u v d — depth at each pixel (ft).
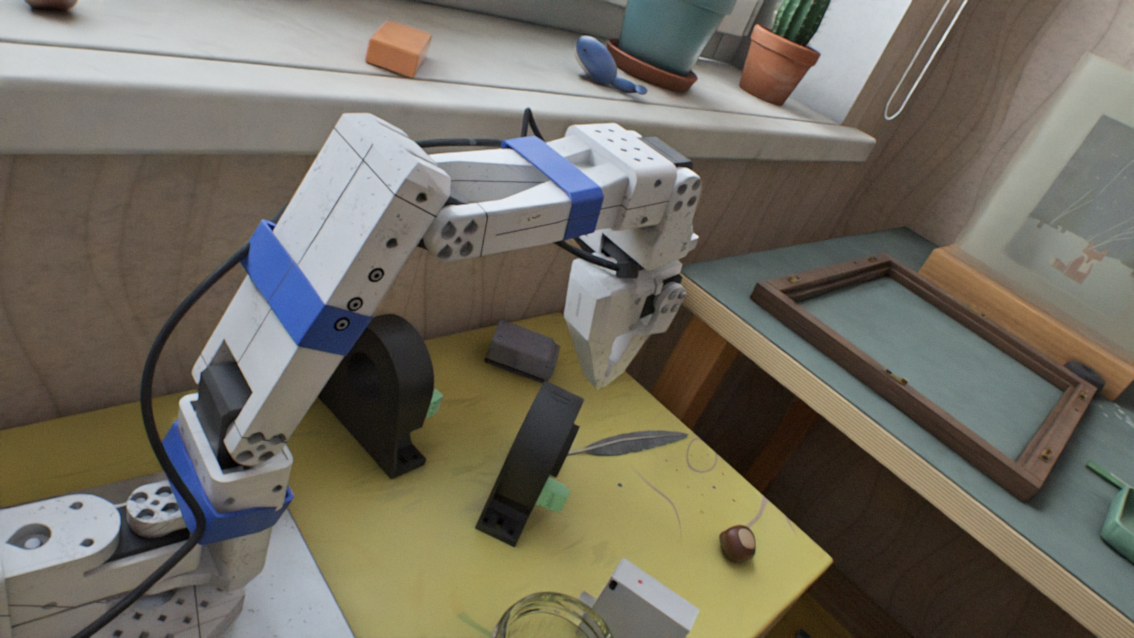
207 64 1.193
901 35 3.048
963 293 2.897
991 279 2.893
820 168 3.336
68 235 1.247
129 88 1.038
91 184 1.222
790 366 1.955
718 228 2.995
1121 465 2.149
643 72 2.352
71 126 1.012
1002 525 1.643
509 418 1.884
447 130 1.495
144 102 1.061
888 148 3.746
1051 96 3.212
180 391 1.628
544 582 1.491
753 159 2.505
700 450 2.067
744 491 1.982
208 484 0.946
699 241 2.950
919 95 3.599
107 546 0.933
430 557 1.441
